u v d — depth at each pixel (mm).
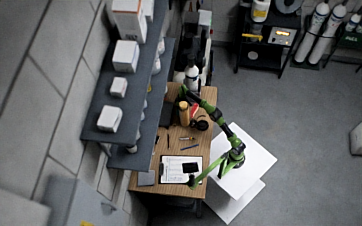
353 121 3065
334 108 3112
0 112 649
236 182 2016
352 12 2707
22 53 696
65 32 875
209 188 2712
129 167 1363
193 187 1504
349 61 3327
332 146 2945
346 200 2746
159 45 1534
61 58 871
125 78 1157
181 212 2634
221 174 1862
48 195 863
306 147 2927
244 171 2048
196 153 1885
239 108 3054
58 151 921
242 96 3110
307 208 2700
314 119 3050
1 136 661
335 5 2659
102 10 1114
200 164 1855
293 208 2694
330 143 2957
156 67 1510
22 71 705
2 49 629
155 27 1261
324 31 2824
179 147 1895
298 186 2774
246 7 2484
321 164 2867
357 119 3077
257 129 2974
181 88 1744
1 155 669
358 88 3225
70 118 973
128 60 1115
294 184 2779
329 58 3143
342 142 2968
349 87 3224
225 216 2626
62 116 920
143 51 1210
